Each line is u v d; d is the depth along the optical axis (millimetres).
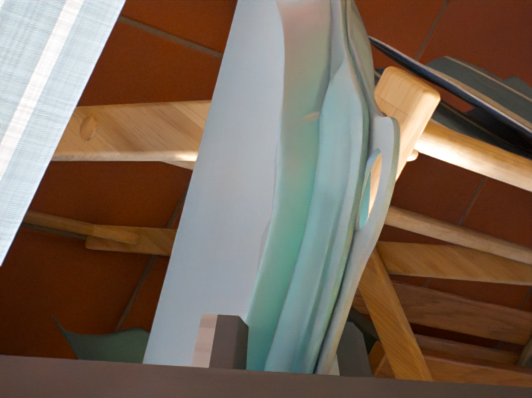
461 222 2238
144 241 1654
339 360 216
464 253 1292
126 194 1763
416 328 2306
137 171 1755
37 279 1742
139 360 958
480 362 1660
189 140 726
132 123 767
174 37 1687
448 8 1962
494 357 2210
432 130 620
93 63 546
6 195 550
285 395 170
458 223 2235
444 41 1992
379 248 1372
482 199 2240
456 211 2213
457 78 947
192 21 1689
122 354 961
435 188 2149
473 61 2054
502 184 2253
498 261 1261
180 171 1801
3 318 1739
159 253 1630
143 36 1655
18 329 1764
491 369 1664
